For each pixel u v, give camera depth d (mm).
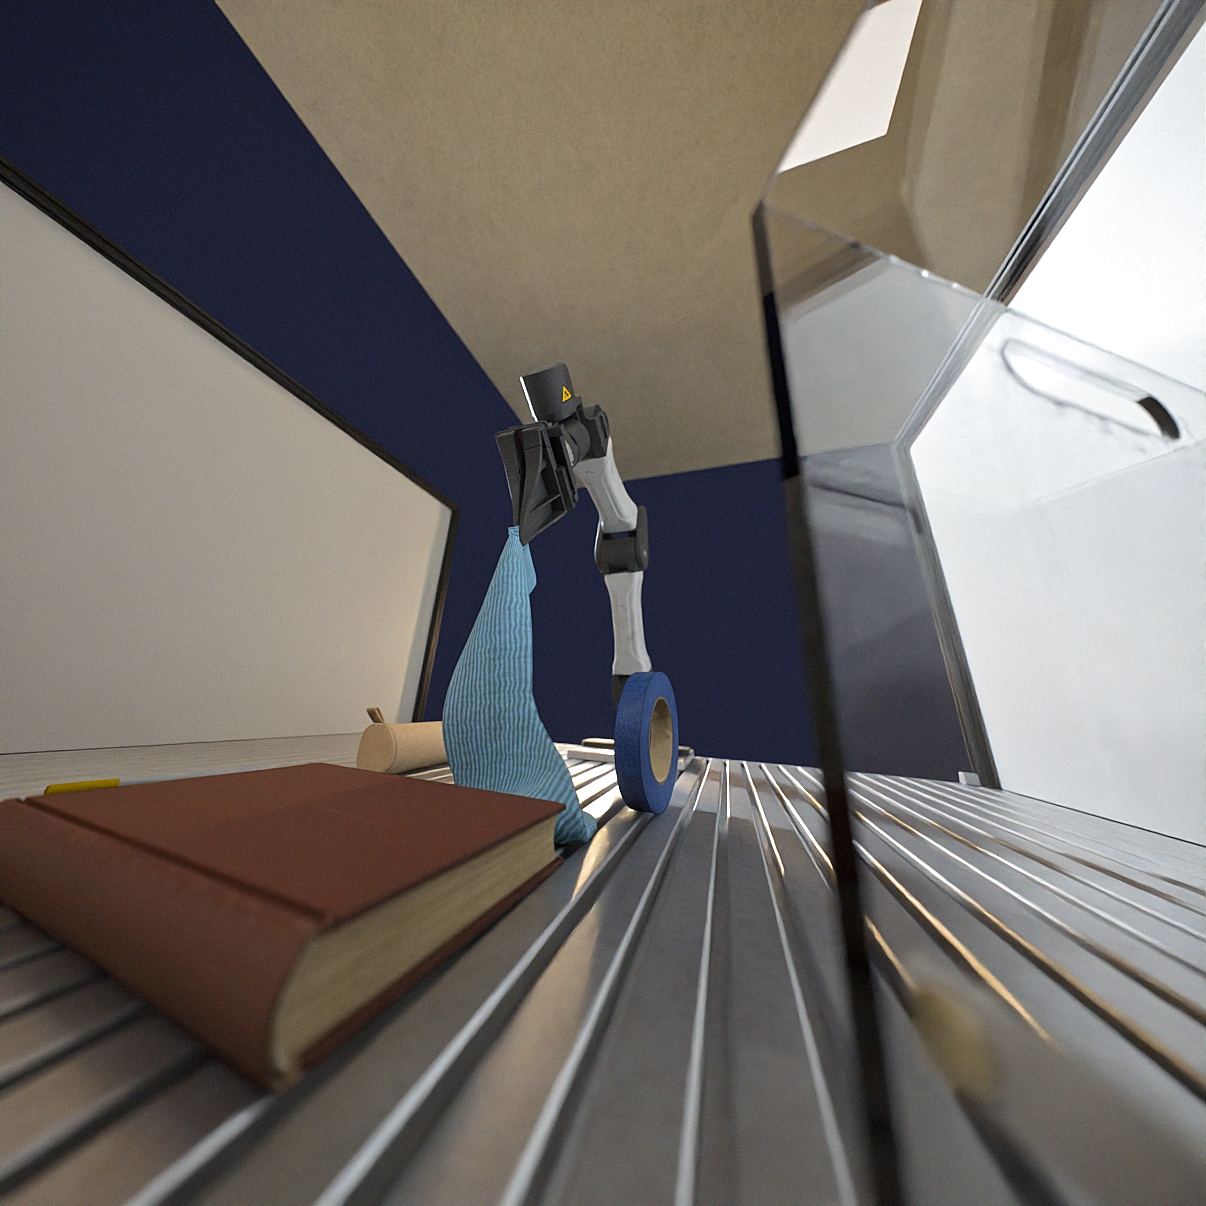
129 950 115
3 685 444
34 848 154
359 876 129
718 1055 120
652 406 2230
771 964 147
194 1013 100
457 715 336
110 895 127
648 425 2382
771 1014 122
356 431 885
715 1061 118
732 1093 97
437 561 1140
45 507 478
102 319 532
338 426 853
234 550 663
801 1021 120
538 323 1777
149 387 573
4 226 461
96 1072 93
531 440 391
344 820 183
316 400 797
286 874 127
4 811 178
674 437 2474
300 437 779
